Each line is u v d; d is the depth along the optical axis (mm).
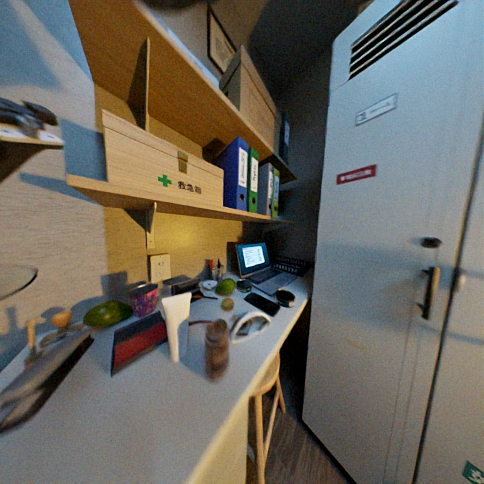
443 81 267
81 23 239
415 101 294
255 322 366
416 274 304
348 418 419
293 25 719
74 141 324
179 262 554
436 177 278
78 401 192
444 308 277
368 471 386
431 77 277
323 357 470
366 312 374
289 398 655
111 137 228
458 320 266
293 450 499
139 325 340
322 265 460
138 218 434
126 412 182
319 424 492
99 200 282
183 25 490
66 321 299
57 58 297
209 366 212
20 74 266
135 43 263
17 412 174
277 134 649
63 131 310
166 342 295
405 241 314
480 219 244
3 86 255
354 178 382
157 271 465
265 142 559
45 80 288
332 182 425
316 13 677
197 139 539
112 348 263
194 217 590
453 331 270
